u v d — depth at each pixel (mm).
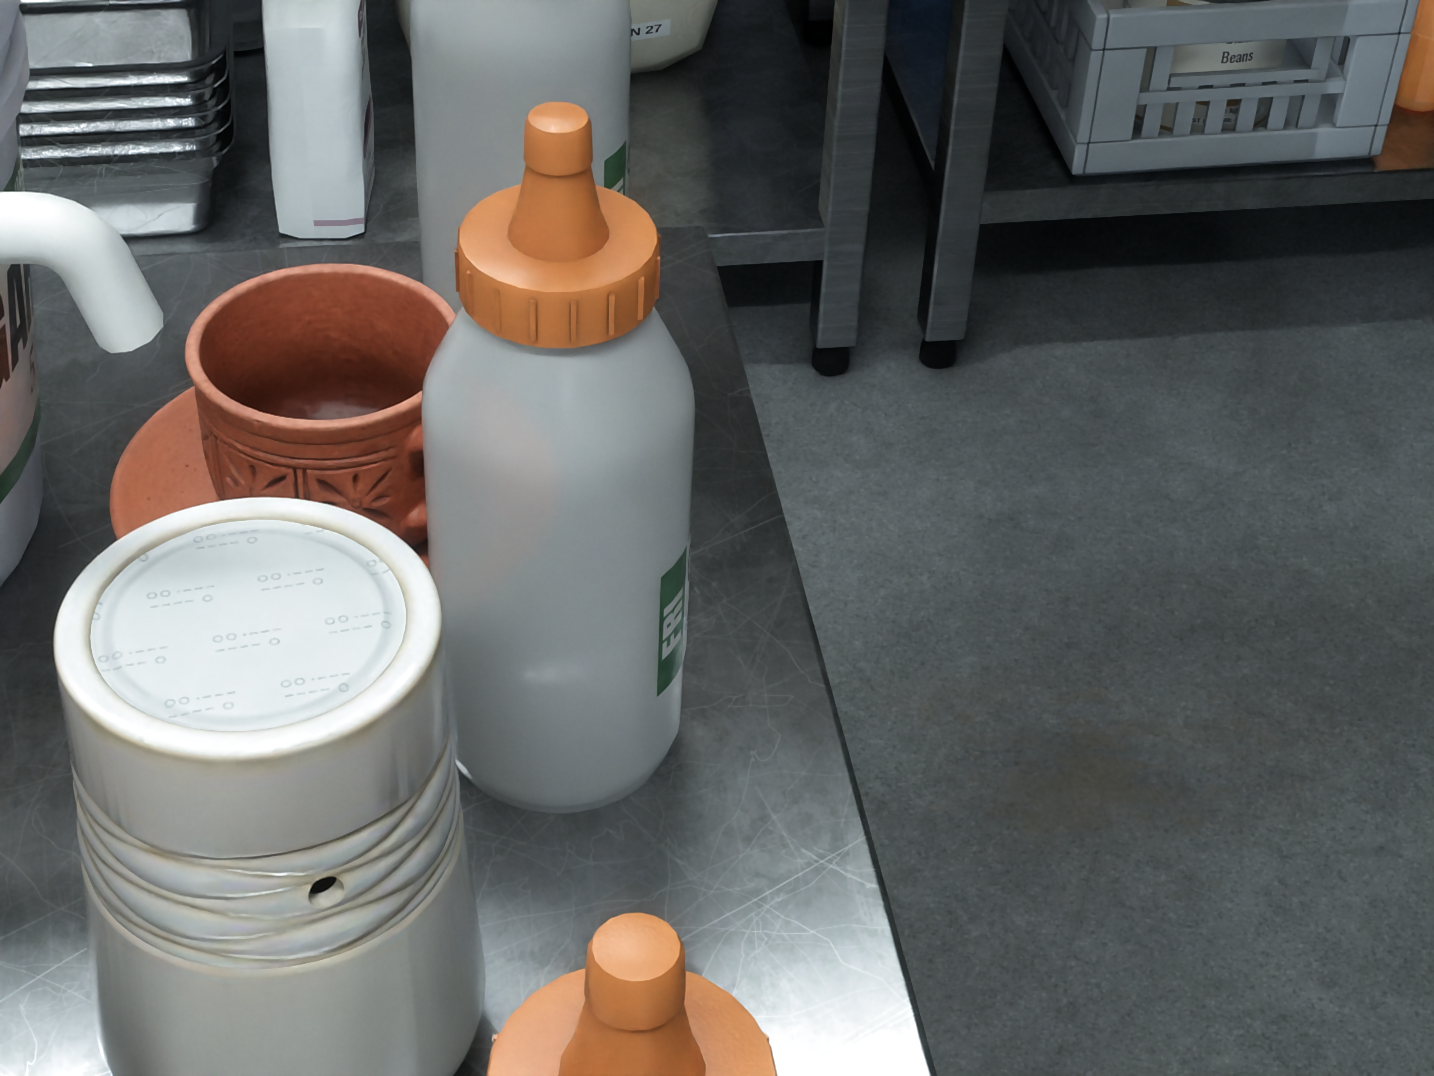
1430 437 2327
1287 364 2405
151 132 2097
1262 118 2320
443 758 575
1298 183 2295
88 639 548
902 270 2499
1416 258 2552
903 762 1981
